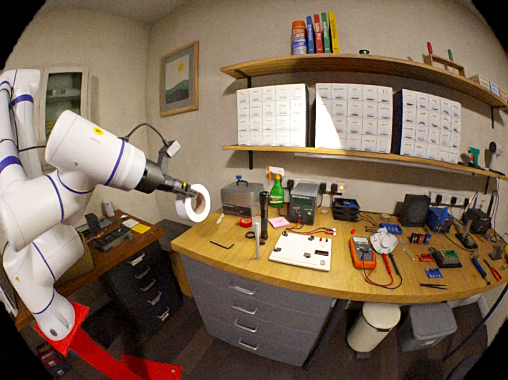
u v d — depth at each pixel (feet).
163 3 2.668
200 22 2.972
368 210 2.855
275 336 1.980
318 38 1.929
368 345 2.161
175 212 4.915
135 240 2.621
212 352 2.635
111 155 0.788
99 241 2.227
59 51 1.426
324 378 1.948
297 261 1.721
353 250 1.738
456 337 1.276
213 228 2.481
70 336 0.615
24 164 0.677
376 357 2.063
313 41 1.988
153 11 2.870
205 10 2.828
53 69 1.310
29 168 0.744
